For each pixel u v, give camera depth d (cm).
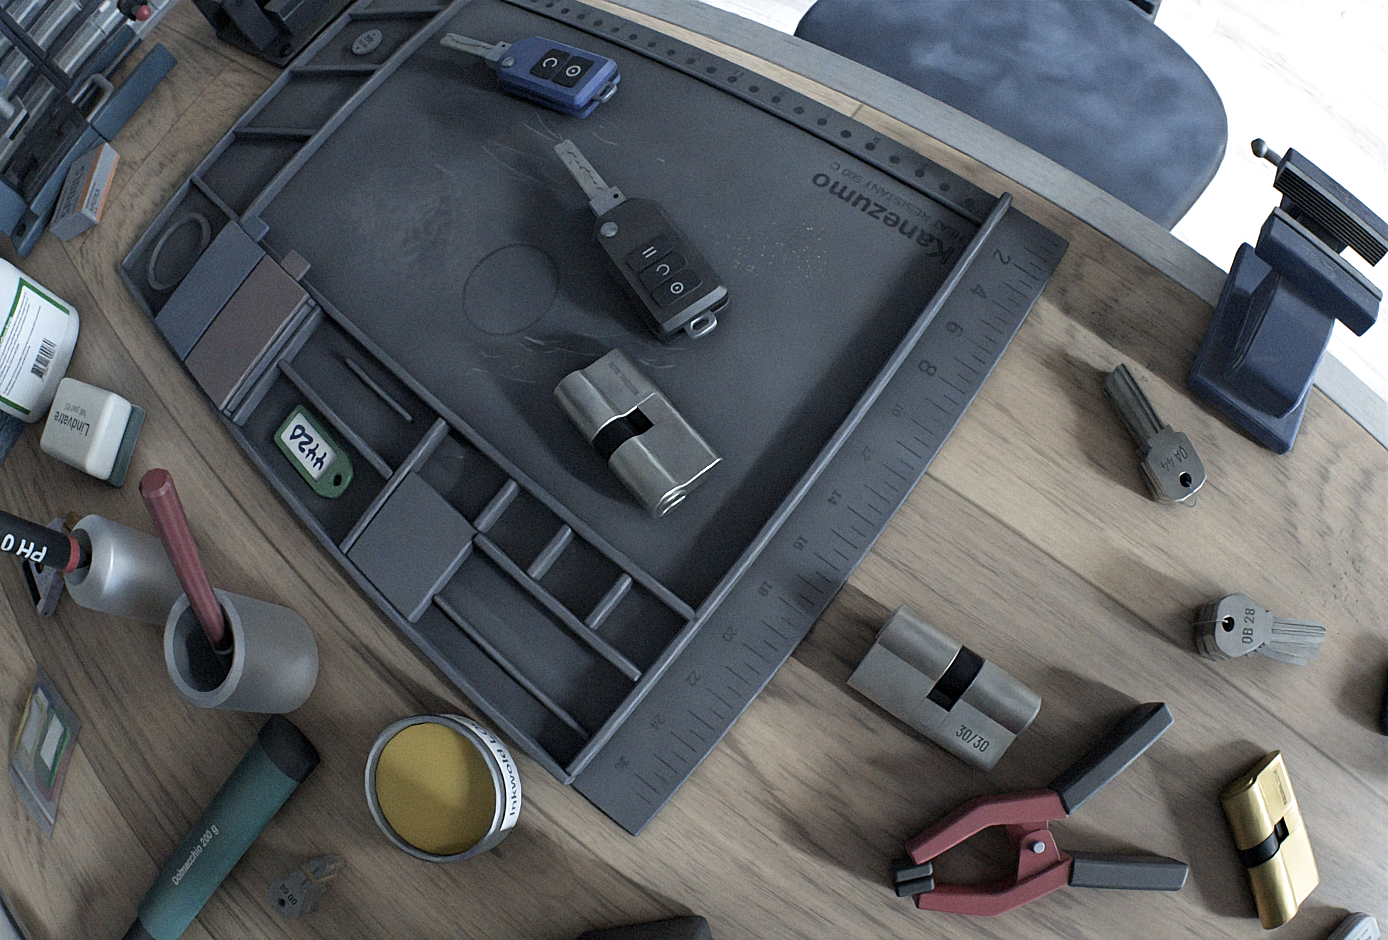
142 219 41.6
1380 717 20.8
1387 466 24.0
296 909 24.9
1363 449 24.6
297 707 29.2
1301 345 22.9
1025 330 29.3
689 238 32.8
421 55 40.1
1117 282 29.2
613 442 28.7
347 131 39.2
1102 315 28.9
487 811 25.2
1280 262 22.8
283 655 27.5
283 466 32.8
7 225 43.6
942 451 28.4
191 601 23.8
